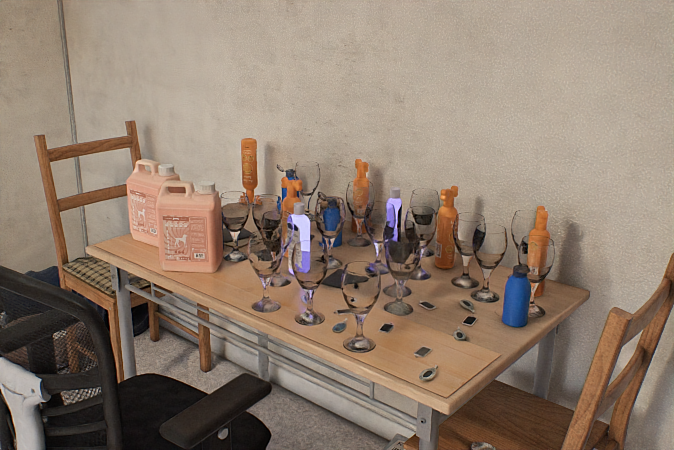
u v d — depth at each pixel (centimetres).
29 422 140.7
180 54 267.6
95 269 256.1
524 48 181.7
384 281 187.2
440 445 170.9
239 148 259.6
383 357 150.5
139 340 307.3
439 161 206.3
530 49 180.7
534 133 185.6
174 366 288.0
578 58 173.6
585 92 174.6
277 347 273.8
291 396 269.5
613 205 177.1
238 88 252.2
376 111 216.2
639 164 170.6
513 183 193.0
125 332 214.0
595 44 170.2
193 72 265.4
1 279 126.3
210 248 186.6
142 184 202.1
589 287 186.5
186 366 288.2
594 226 181.5
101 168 321.8
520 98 185.7
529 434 175.5
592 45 170.7
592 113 174.7
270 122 246.2
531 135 186.3
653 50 162.4
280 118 242.7
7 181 309.6
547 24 176.4
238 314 169.1
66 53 315.2
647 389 183.2
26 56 303.6
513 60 184.3
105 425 135.0
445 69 197.6
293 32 229.5
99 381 129.5
